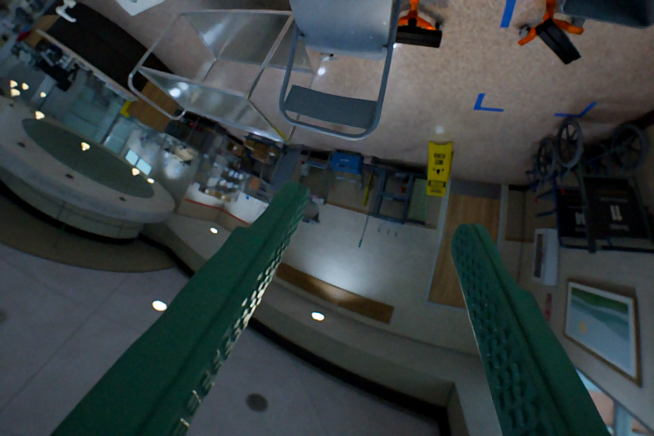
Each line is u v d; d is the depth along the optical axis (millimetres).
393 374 1549
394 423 1079
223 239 4849
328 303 2943
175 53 2734
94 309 1314
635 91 824
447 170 2247
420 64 1488
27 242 1437
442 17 1115
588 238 800
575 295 1086
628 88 840
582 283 1066
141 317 1606
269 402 1158
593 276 995
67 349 784
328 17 797
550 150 1512
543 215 1395
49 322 876
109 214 2382
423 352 1880
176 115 6676
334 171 4371
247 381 1348
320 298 3031
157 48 2816
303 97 923
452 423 916
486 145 2139
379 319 2545
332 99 909
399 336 2290
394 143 2882
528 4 834
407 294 2673
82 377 671
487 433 665
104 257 2246
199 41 2228
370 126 793
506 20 958
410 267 2919
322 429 967
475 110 1695
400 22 1144
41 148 2339
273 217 68
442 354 1829
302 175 4429
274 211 71
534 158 1965
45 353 653
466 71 1376
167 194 4928
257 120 1151
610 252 926
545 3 784
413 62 1497
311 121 3138
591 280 998
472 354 1781
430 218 3271
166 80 1161
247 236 57
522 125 1619
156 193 4432
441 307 2372
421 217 2874
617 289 742
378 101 796
